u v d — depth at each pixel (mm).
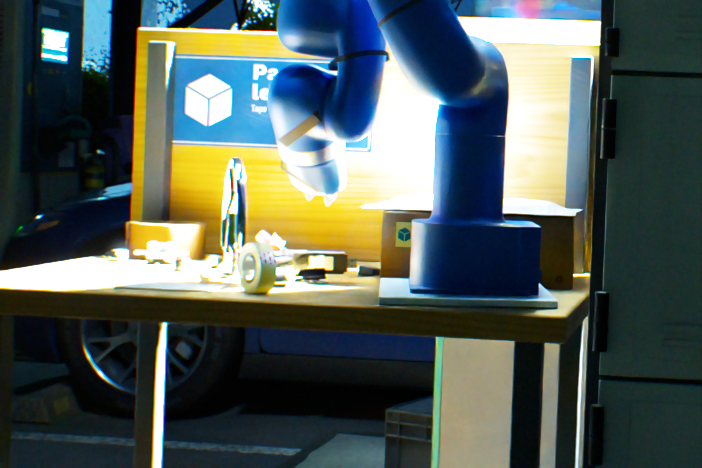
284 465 4393
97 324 5070
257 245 1469
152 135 1903
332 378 4980
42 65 7928
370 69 1526
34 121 7585
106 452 4474
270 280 1465
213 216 1928
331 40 1520
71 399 5054
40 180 7969
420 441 3231
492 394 2241
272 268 1463
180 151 1931
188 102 1928
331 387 5802
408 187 1903
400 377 4954
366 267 1705
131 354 5077
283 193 1919
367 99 1529
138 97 1935
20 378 5720
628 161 1284
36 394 4916
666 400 1284
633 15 1282
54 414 4904
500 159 1503
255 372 4989
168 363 5011
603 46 1305
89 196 5256
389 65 1903
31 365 6040
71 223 5033
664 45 1279
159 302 1429
